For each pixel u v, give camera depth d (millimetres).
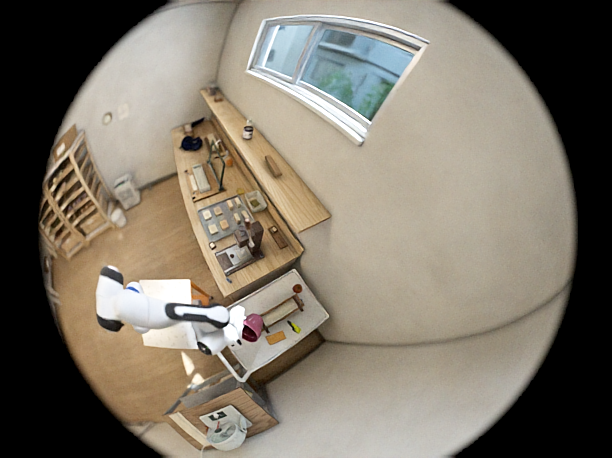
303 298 1160
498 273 296
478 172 291
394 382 517
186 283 882
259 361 830
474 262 376
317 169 799
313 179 850
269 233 1245
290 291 1156
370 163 577
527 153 115
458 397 180
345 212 776
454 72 183
